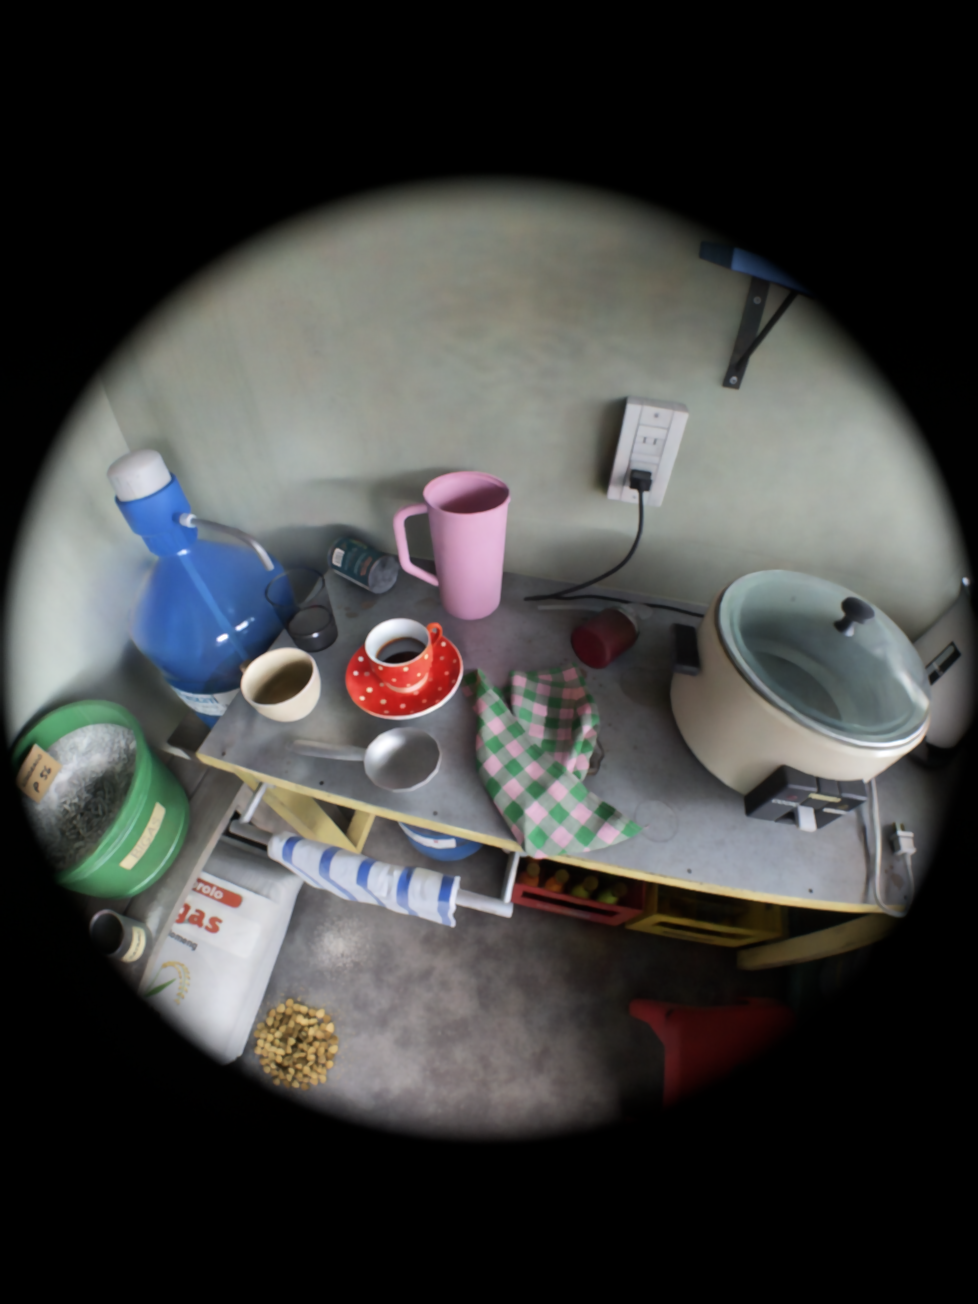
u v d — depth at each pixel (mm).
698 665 442
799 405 442
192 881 643
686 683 478
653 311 416
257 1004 829
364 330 497
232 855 956
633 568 678
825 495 510
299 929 1010
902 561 539
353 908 1050
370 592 700
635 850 442
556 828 445
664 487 532
